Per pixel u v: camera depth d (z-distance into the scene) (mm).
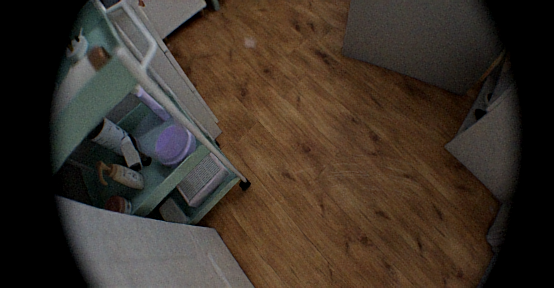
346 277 868
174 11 1308
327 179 1026
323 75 1246
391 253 884
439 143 1039
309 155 1077
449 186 958
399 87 1175
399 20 948
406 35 994
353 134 1098
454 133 1050
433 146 1036
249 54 1353
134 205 593
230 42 1408
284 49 1343
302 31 1387
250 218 991
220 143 1144
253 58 1338
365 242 911
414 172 1000
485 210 896
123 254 370
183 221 823
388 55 1143
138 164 601
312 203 992
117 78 311
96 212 373
